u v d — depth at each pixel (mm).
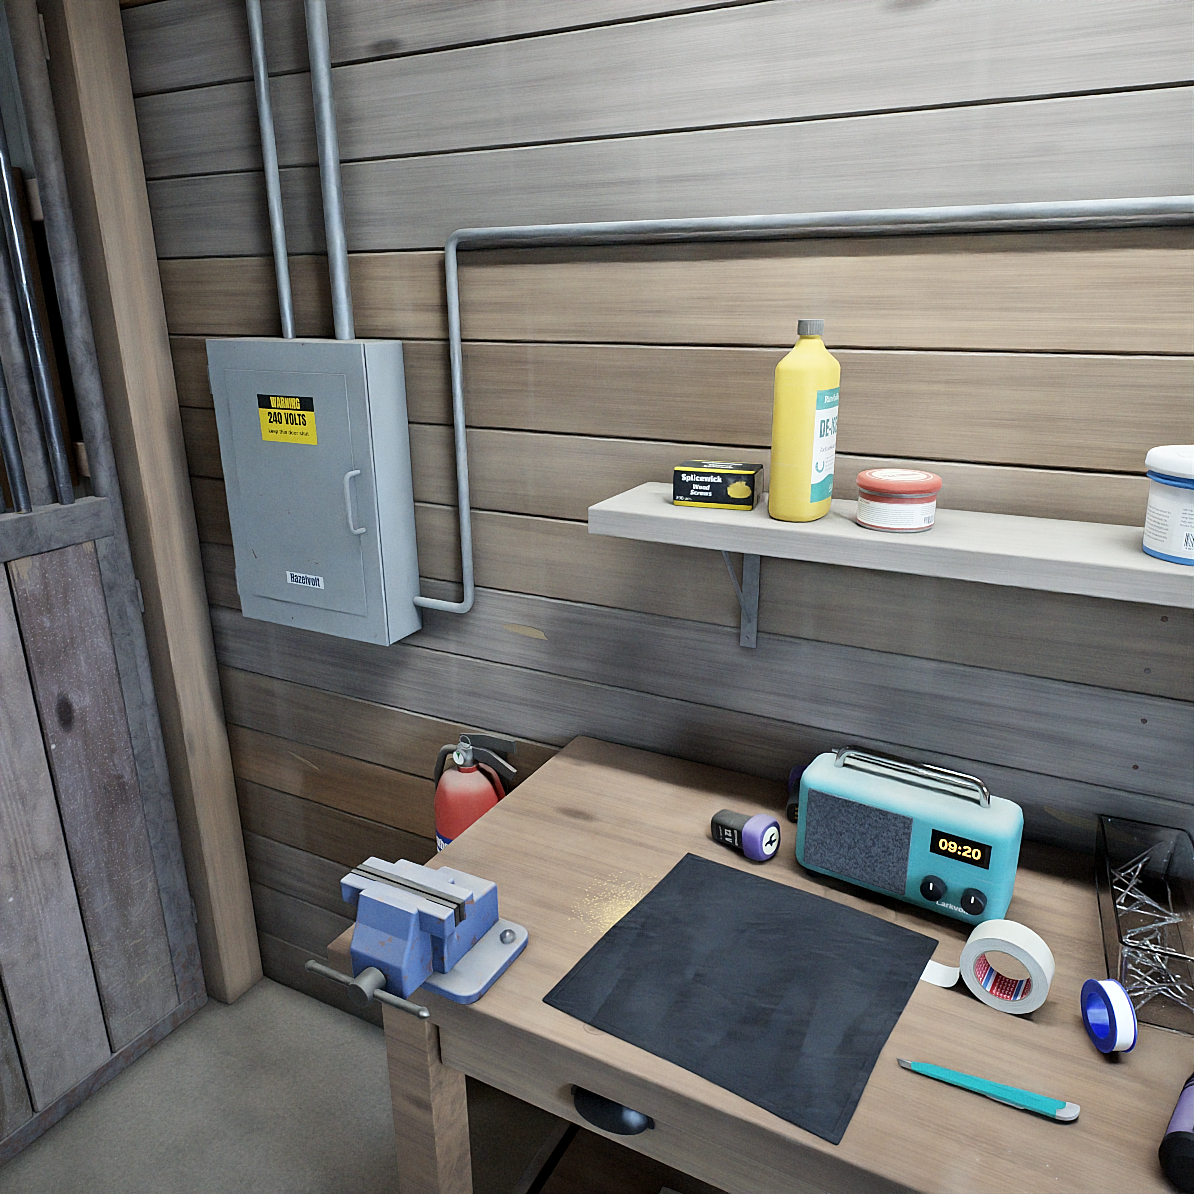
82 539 1774
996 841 1054
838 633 1348
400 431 1591
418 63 1407
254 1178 1780
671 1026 973
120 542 1848
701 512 1218
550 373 1450
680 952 1080
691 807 1386
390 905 973
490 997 1017
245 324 1721
